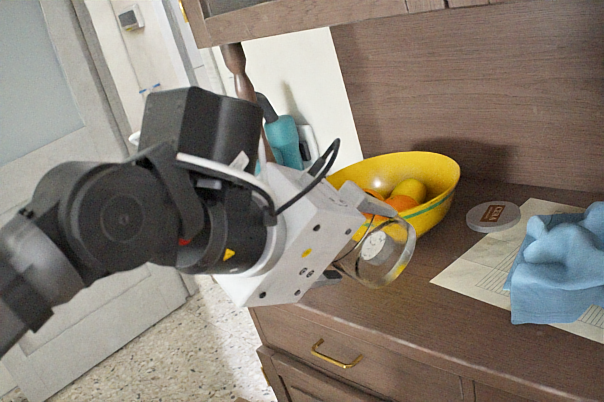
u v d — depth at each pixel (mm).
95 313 2315
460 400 721
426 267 822
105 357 2367
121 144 2366
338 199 436
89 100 2188
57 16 2032
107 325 2362
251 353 2153
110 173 264
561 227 711
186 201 293
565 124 853
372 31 1050
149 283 2497
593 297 607
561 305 642
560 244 708
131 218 275
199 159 283
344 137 1300
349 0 637
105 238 264
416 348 668
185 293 2699
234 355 2169
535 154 924
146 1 5262
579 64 784
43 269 249
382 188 1025
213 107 323
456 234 884
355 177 1023
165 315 2577
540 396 547
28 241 248
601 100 785
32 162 2048
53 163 2112
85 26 2156
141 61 5922
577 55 779
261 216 364
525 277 696
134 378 2188
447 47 948
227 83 1527
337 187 1004
